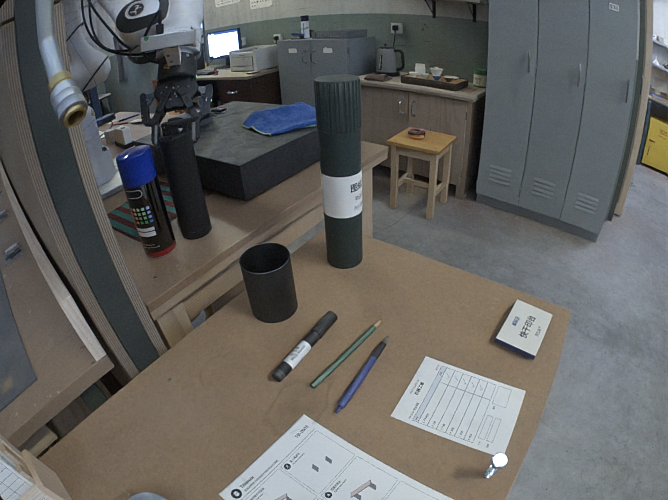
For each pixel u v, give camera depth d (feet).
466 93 6.655
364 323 1.795
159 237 1.997
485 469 1.136
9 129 1.075
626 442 3.091
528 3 4.811
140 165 1.740
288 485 1.144
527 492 2.968
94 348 1.478
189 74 1.871
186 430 1.320
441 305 1.863
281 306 1.773
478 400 1.390
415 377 1.518
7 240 2.544
